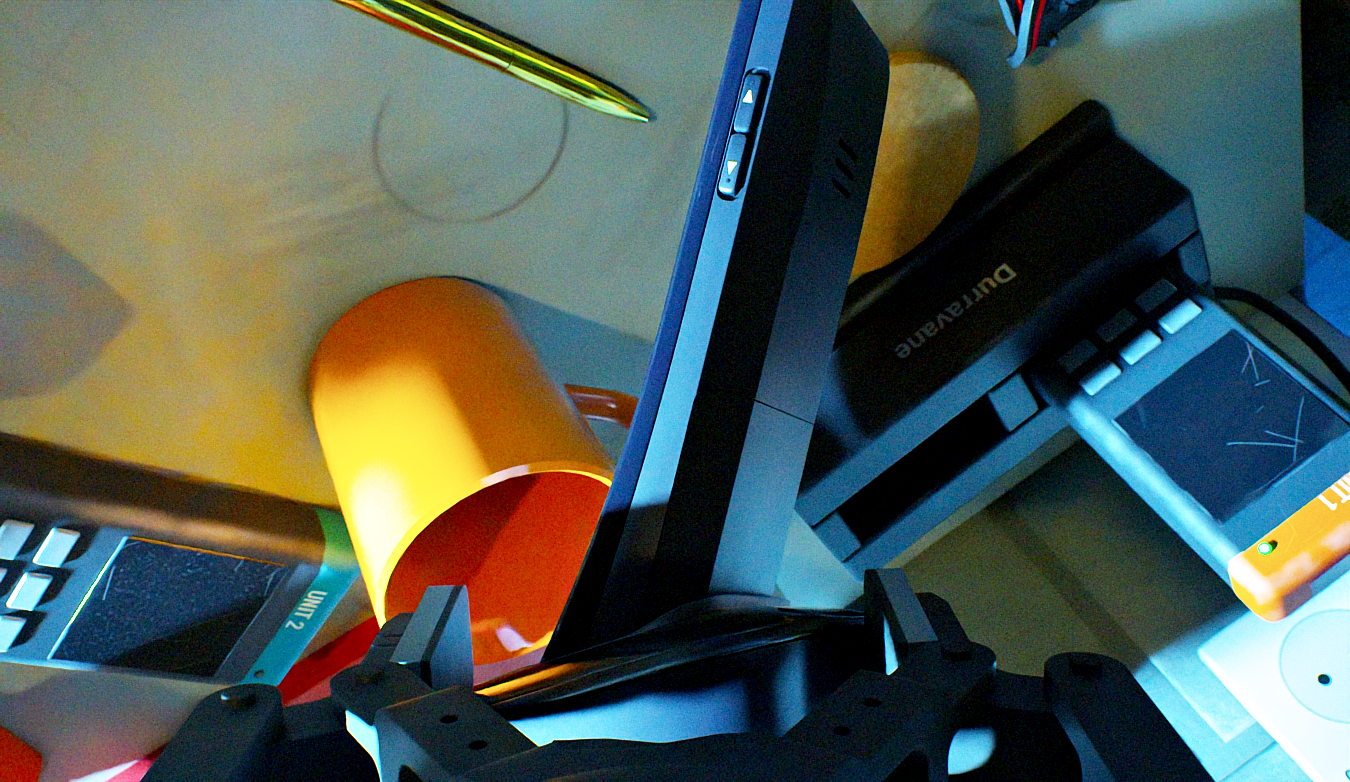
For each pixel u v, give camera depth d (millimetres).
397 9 328
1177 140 528
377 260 389
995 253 478
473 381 359
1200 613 580
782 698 213
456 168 381
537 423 350
